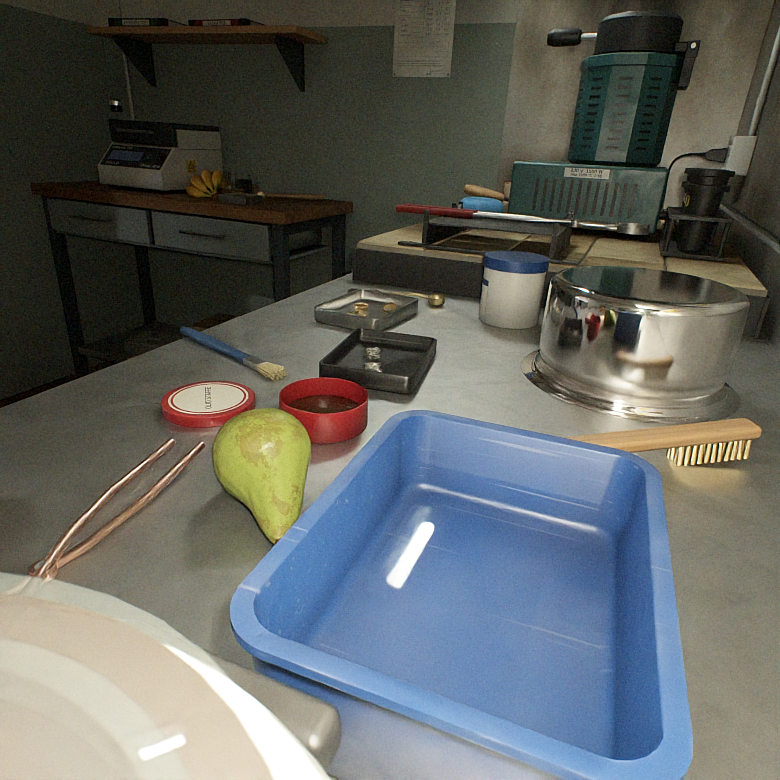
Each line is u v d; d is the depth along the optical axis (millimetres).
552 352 561
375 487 309
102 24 2360
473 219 960
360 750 193
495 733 161
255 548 324
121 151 2125
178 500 362
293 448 345
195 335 636
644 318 487
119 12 2296
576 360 533
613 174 1053
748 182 1291
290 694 118
